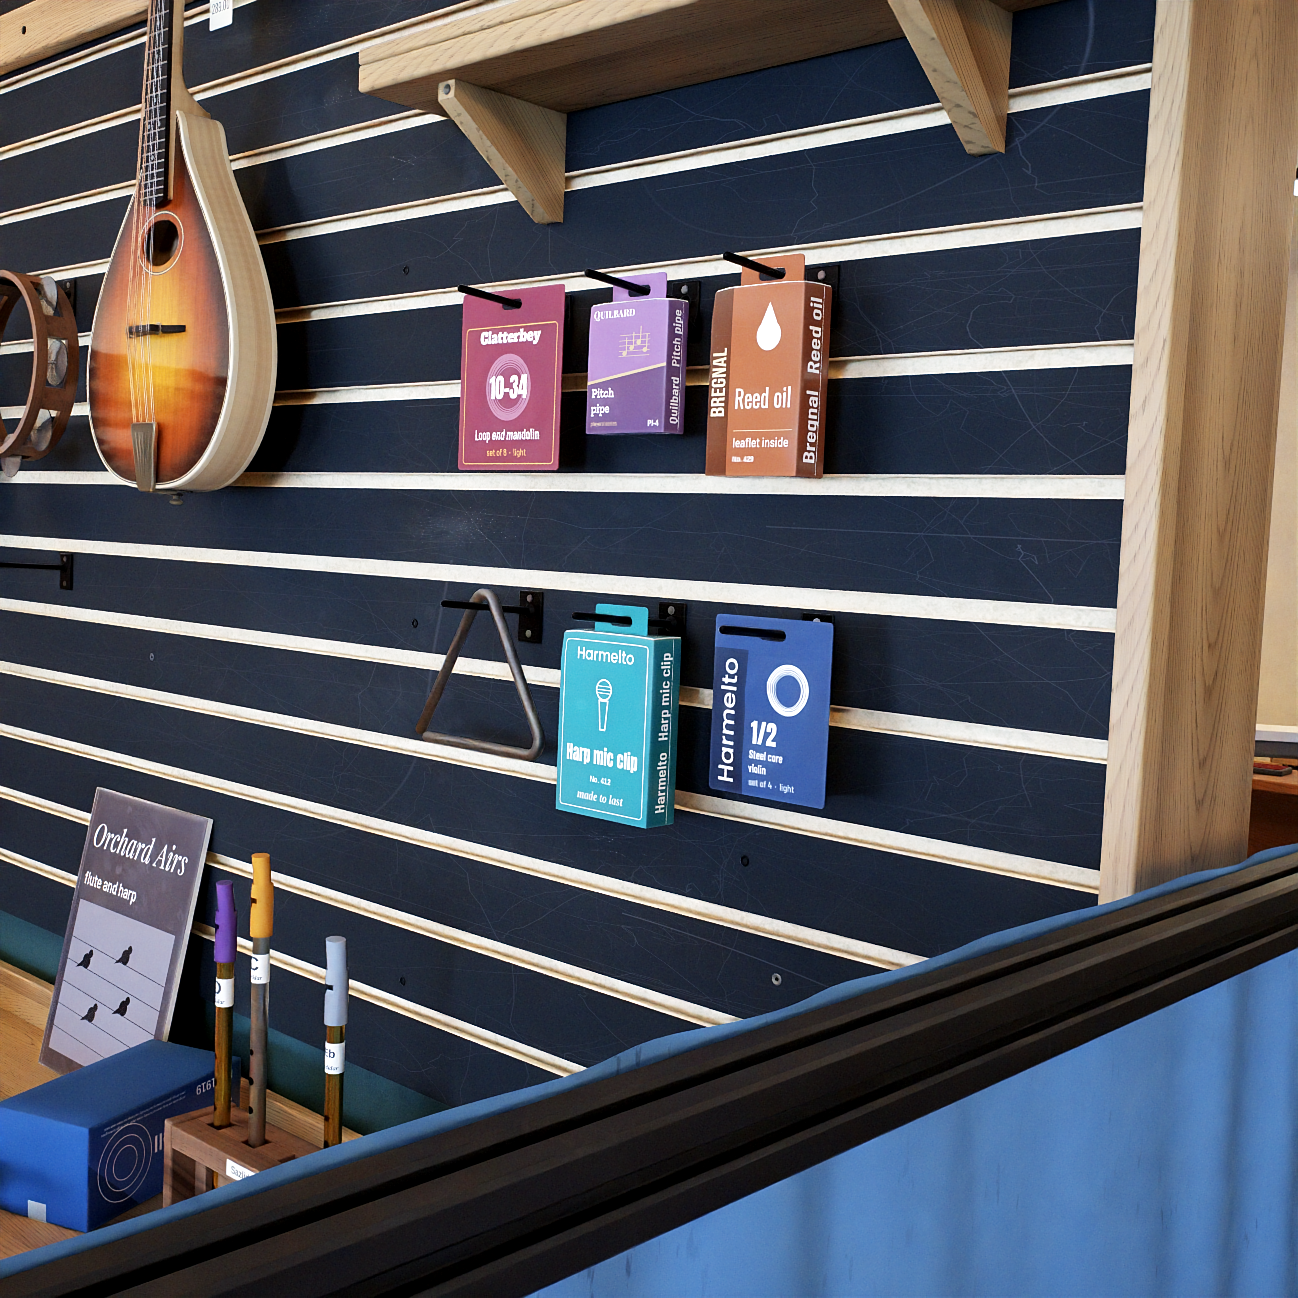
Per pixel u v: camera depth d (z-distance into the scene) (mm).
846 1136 424
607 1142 354
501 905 1237
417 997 1314
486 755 1266
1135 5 854
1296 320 4965
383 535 1329
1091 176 874
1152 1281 674
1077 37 878
